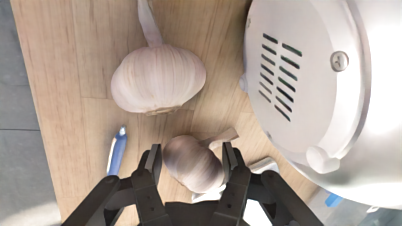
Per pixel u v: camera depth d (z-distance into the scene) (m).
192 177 0.171
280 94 0.102
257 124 0.220
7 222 1.452
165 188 0.244
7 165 1.204
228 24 0.157
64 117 0.169
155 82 0.114
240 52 0.171
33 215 1.469
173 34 0.152
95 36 0.142
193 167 0.170
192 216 0.116
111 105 0.172
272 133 0.118
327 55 0.070
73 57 0.146
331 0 0.065
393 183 0.071
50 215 1.506
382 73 0.060
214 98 0.190
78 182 0.210
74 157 0.192
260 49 0.111
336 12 0.064
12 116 1.055
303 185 0.309
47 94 0.156
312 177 0.105
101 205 0.123
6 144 1.131
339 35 0.065
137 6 0.138
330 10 0.066
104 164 0.205
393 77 0.058
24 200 1.376
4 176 1.240
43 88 0.153
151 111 0.130
